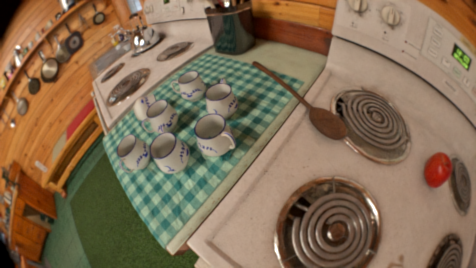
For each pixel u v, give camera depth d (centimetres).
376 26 25.7
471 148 15.5
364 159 27.4
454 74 14.3
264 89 42.5
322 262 17.9
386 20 22.2
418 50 20.7
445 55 14.4
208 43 65.4
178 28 75.2
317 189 26.7
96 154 159.5
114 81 63.6
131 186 30.4
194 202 27.7
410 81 28.5
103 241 95.9
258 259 20.7
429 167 19.6
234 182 29.3
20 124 55.5
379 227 19.4
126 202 119.6
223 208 25.5
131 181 31.1
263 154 30.4
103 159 152.1
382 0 19.8
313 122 32.7
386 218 20.2
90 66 126.2
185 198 28.2
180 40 75.7
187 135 36.7
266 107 38.7
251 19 49.5
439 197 17.7
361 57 35.8
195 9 56.7
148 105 37.2
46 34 48.0
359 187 24.3
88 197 123.5
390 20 20.7
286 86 38.7
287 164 29.3
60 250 76.0
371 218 21.7
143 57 72.7
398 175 23.9
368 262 16.6
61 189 118.9
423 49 19.3
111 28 135.9
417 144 26.5
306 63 48.5
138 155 29.3
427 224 16.1
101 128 160.8
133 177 31.8
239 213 25.4
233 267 19.9
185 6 58.3
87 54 125.7
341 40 37.0
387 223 19.6
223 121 30.3
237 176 29.9
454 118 20.2
